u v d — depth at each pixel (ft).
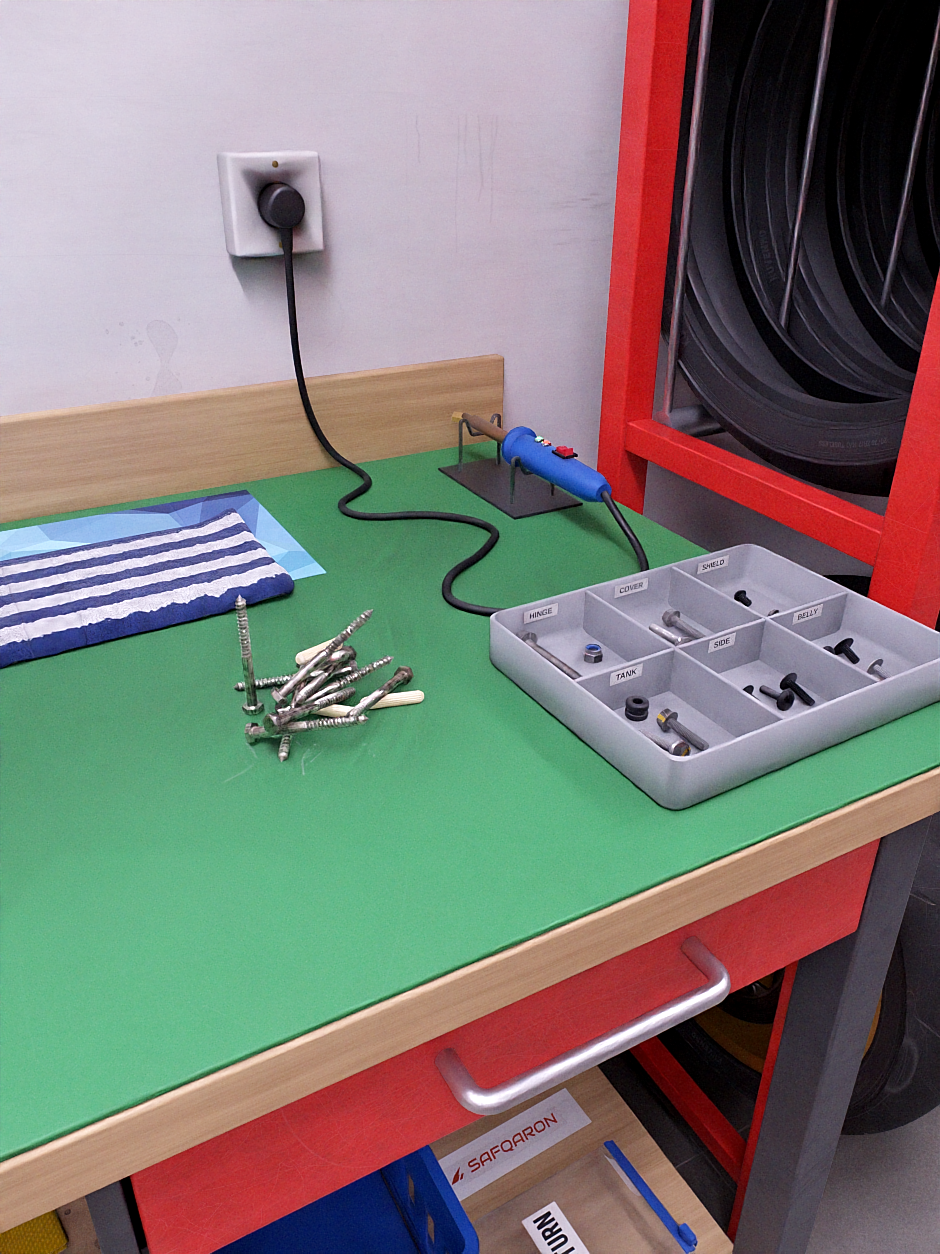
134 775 1.825
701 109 2.897
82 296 2.824
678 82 2.897
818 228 3.702
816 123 3.117
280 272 3.063
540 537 2.801
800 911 2.041
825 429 2.825
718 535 4.504
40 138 2.616
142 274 2.876
